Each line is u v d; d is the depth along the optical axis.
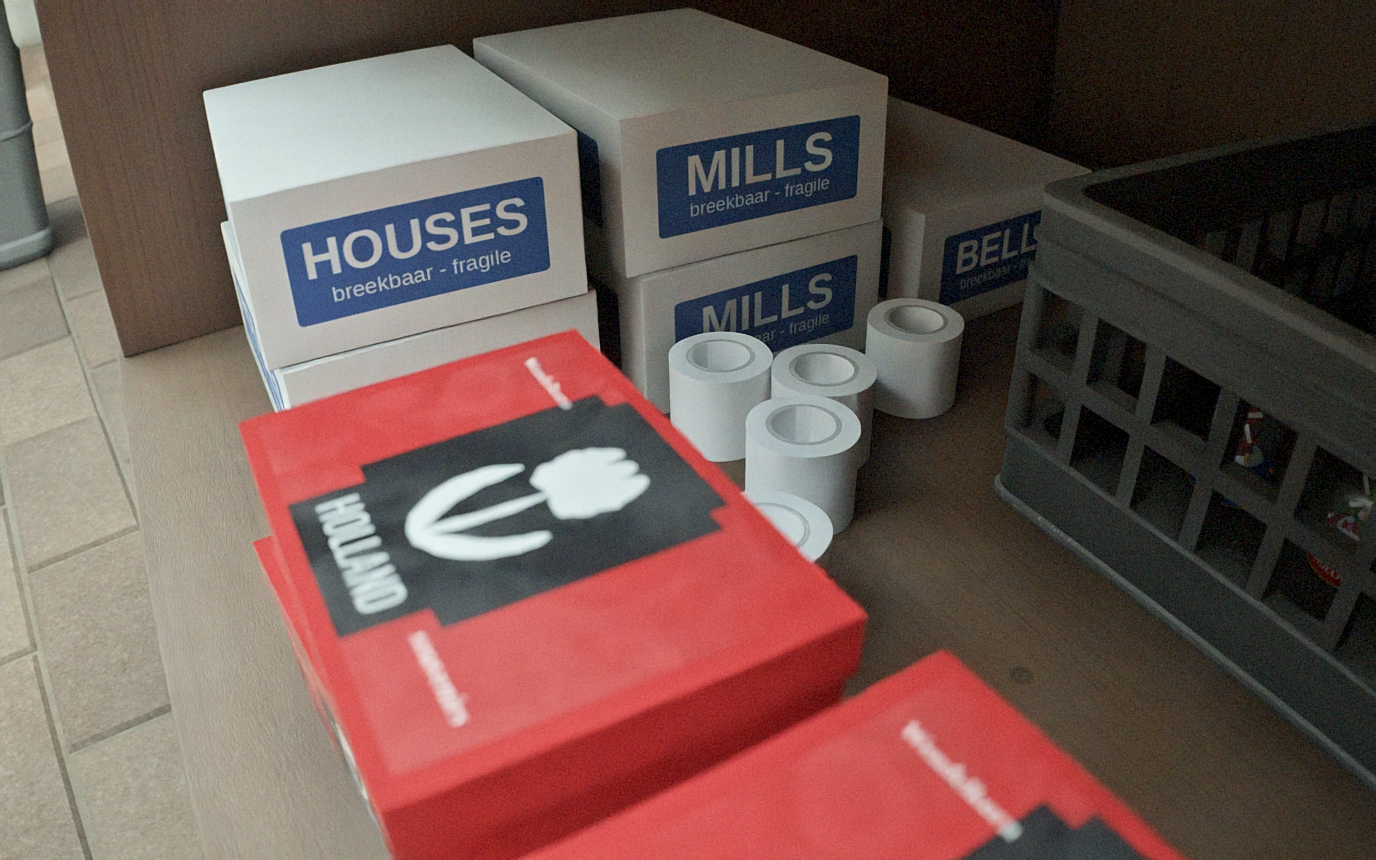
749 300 0.618
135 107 0.639
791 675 0.227
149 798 0.570
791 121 0.570
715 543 0.251
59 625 0.692
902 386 0.608
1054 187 0.460
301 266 0.486
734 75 0.590
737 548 0.249
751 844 0.181
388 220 0.494
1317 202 0.590
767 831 0.183
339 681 0.217
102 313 1.115
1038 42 0.972
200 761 0.418
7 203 1.204
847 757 0.197
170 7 0.618
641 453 0.283
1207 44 0.826
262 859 0.378
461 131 0.518
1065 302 0.739
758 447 0.512
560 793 0.210
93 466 0.859
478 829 0.204
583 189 0.594
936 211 0.649
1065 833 0.178
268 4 0.648
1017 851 0.176
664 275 0.580
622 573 0.243
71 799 0.567
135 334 0.714
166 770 0.588
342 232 0.487
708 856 0.179
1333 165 0.571
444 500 0.268
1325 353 0.351
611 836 0.184
